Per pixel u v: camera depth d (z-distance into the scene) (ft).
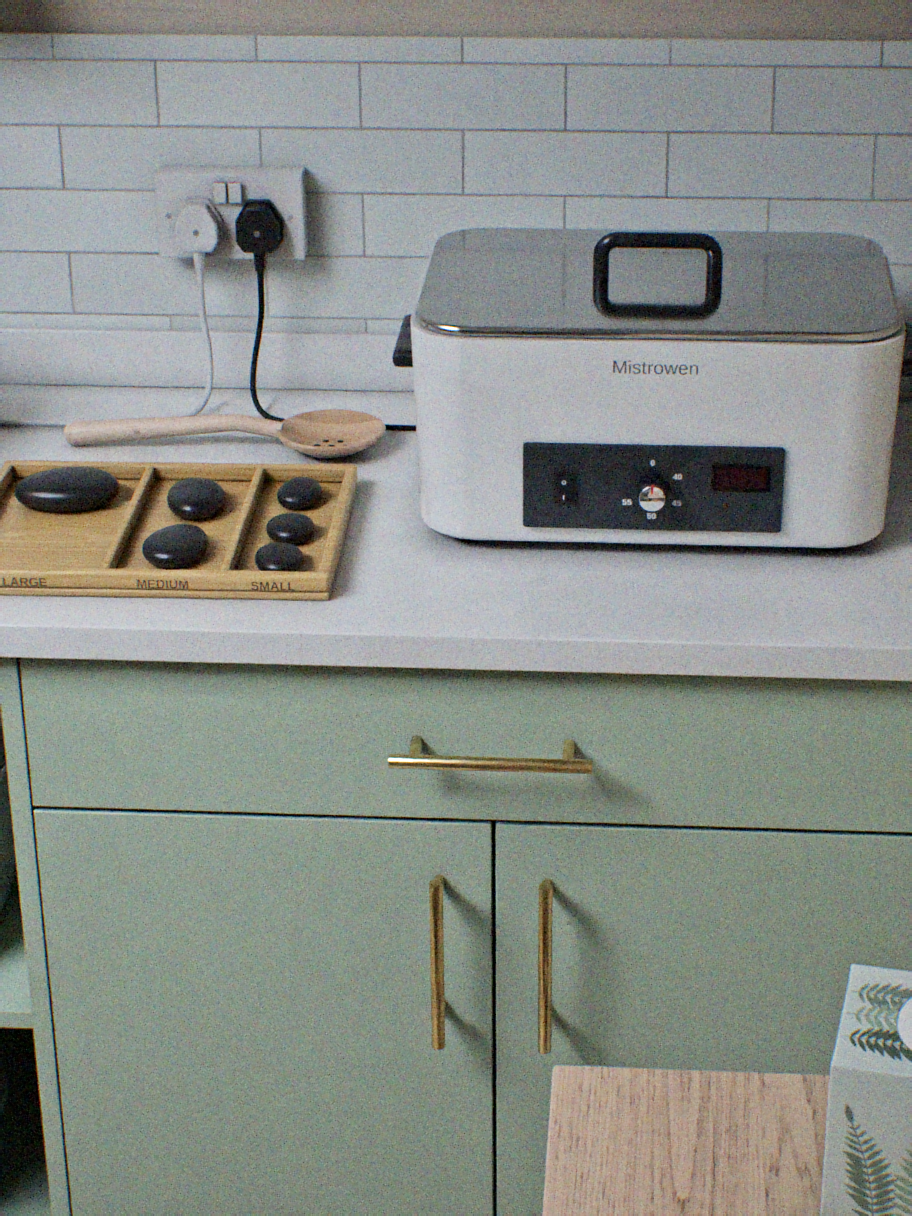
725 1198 5.172
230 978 7.227
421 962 7.155
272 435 7.803
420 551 7.127
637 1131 5.378
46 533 7.198
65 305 8.297
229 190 7.936
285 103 7.947
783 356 6.757
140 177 8.087
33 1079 9.141
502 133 7.937
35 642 6.722
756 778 6.815
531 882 7.011
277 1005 7.256
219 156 8.038
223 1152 7.502
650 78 7.826
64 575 6.833
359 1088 7.363
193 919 7.148
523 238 7.545
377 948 7.145
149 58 7.916
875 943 7.015
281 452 7.828
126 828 7.032
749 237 7.537
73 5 7.887
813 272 7.219
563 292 7.069
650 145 7.919
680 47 7.778
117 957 7.224
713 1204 5.155
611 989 7.147
